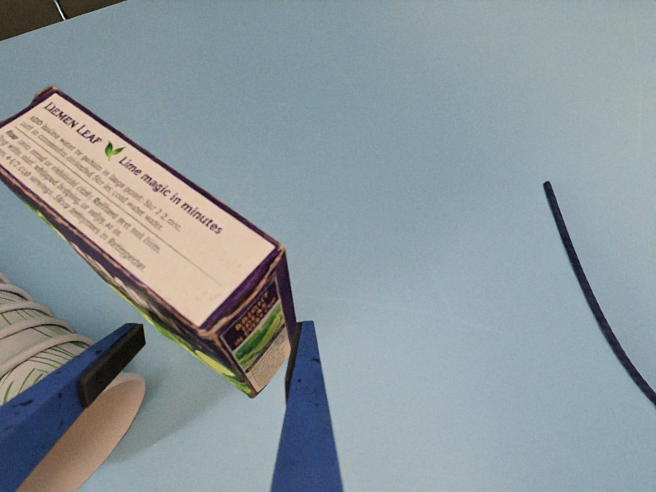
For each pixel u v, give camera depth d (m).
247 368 0.115
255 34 0.383
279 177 0.317
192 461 0.231
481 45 0.403
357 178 0.323
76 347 0.201
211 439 0.237
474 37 0.407
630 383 0.271
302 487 0.065
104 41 0.363
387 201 0.316
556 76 0.393
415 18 0.412
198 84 0.351
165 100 0.340
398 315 0.278
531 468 0.245
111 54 0.357
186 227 0.096
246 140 0.330
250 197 0.308
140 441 0.233
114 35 0.367
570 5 0.443
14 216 0.285
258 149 0.327
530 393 0.263
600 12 0.442
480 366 0.268
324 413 0.084
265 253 0.093
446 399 0.257
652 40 0.429
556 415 0.259
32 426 0.086
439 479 0.238
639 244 0.319
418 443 0.245
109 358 0.111
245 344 0.103
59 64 0.347
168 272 0.090
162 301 0.087
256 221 0.299
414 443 0.245
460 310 0.283
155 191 0.101
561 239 0.315
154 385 0.247
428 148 0.342
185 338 0.111
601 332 0.285
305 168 0.323
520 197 0.328
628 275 0.306
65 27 0.366
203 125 0.333
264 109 0.345
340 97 0.358
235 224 0.096
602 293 0.298
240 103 0.346
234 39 0.378
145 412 0.240
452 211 0.317
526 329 0.281
